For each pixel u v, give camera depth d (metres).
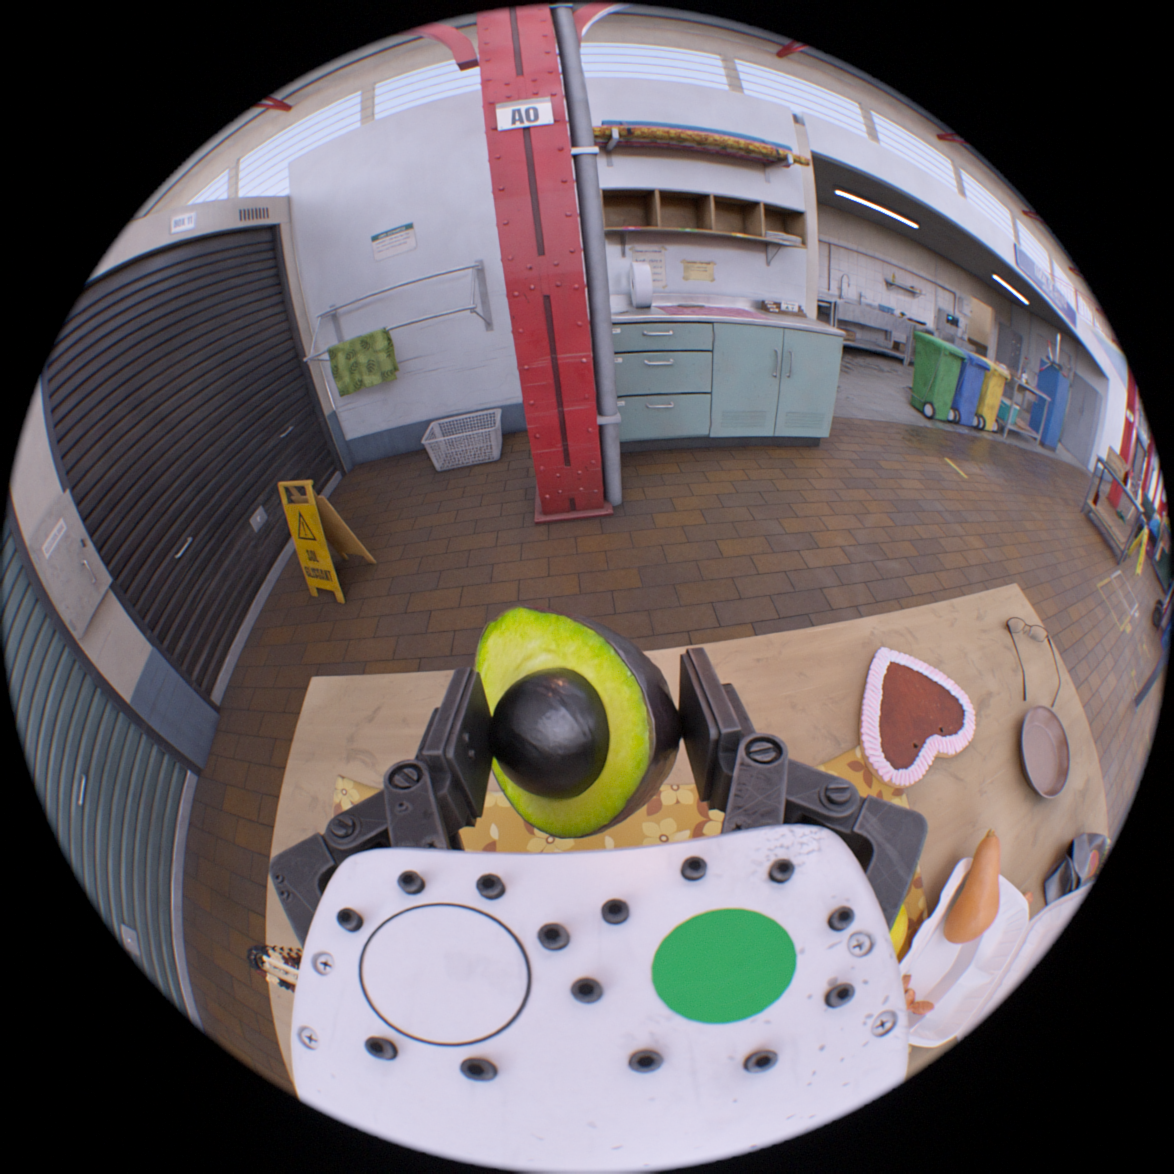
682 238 1.947
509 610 0.157
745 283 2.156
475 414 2.649
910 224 2.582
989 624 0.429
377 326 2.197
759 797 0.075
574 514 2.042
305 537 1.623
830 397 2.169
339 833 0.073
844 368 4.141
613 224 1.875
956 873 0.200
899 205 2.022
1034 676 0.342
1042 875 0.134
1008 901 0.138
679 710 0.134
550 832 0.125
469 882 0.056
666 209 1.789
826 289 4.585
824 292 4.629
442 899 0.052
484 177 1.555
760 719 0.403
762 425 2.326
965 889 0.176
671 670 0.460
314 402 2.323
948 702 0.356
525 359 1.513
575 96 0.674
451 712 0.107
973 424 3.014
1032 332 3.221
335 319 2.078
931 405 2.922
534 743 0.112
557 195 1.025
